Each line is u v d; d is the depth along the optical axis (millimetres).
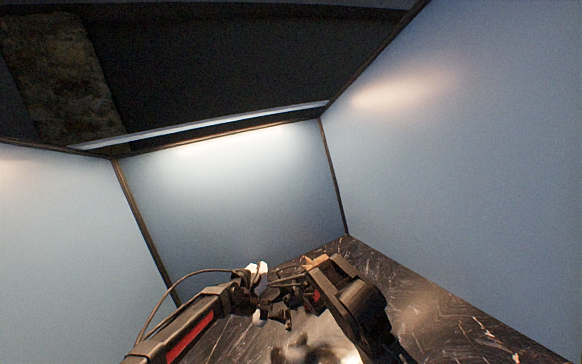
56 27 625
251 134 805
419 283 512
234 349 469
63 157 456
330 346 407
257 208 835
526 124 239
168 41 790
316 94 1048
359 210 807
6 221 315
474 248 360
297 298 435
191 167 729
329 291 213
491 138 282
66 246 401
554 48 198
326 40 1047
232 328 547
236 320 578
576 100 195
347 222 978
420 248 510
